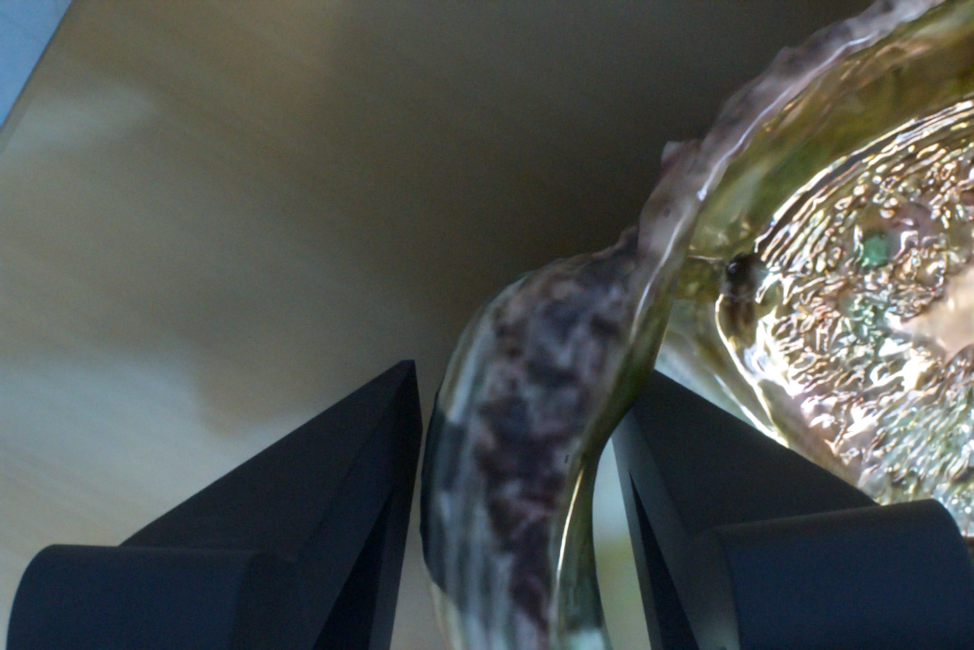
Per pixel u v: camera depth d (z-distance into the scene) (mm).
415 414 182
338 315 190
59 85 175
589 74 189
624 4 188
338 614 158
